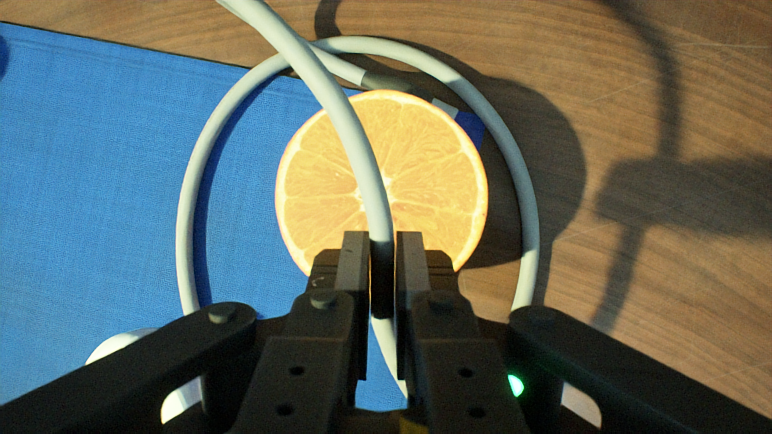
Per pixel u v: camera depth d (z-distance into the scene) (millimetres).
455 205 202
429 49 239
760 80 225
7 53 256
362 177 147
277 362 91
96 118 251
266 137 243
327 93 144
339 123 145
